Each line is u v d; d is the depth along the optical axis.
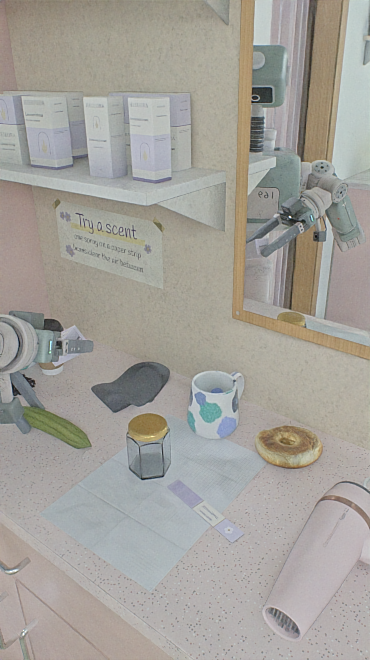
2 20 1.001
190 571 0.663
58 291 1.238
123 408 0.976
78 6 0.892
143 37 0.835
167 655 0.632
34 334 0.626
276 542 0.701
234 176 0.827
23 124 0.886
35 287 1.235
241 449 0.868
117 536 0.712
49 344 0.638
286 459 0.808
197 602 0.625
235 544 0.699
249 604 0.621
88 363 1.127
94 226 1.073
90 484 0.801
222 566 0.669
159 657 0.648
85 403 0.994
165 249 0.976
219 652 0.571
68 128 0.854
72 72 0.955
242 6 0.708
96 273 1.126
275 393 0.942
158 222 0.962
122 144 0.786
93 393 1.024
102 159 0.784
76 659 0.835
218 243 0.896
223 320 0.953
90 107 0.759
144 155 0.744
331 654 0.568
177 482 0.800
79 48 0.924
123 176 0.802
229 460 0.845
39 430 0.923
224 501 0.766
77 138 0.949
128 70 0.877
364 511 0.655
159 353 1.097
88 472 0.826
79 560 0.680
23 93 0.976
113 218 1.030
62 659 0.877
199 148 0.848
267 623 0.588
